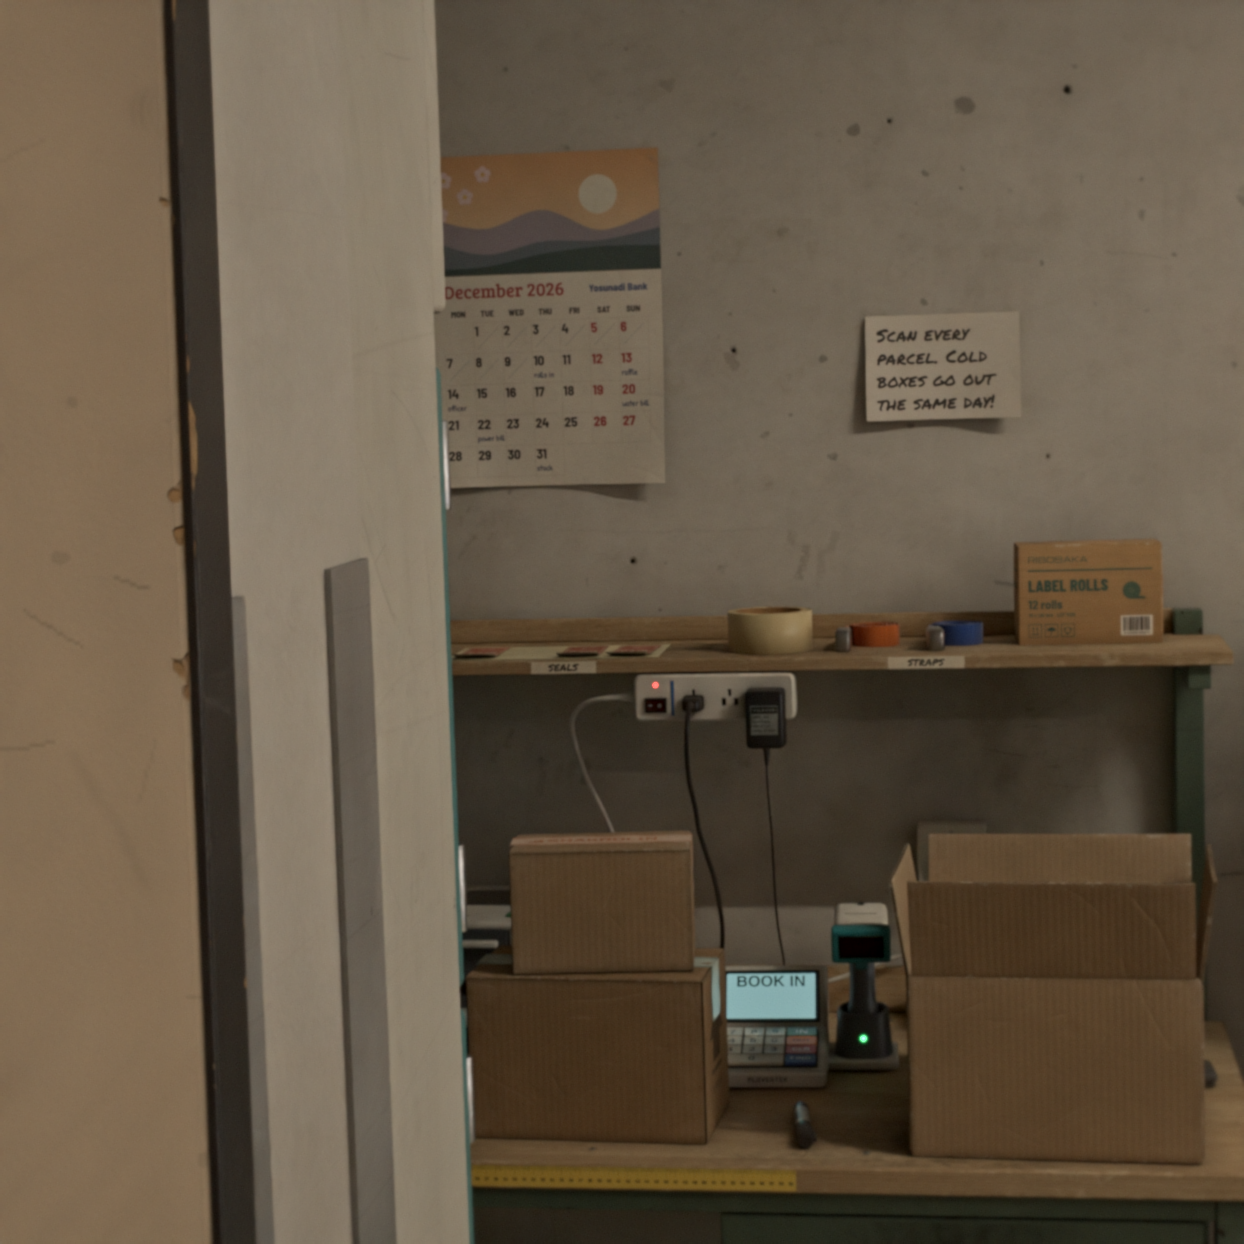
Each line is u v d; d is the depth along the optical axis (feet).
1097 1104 8.538
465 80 10.601
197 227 1.278
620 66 10.499
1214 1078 9.379
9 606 1.283
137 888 1.284
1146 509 10.358
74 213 1.263
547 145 10.577
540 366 10.663
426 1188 3.124
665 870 8.920
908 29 10.310
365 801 1.799
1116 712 10.457
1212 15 10.128
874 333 10.436
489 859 10.918
